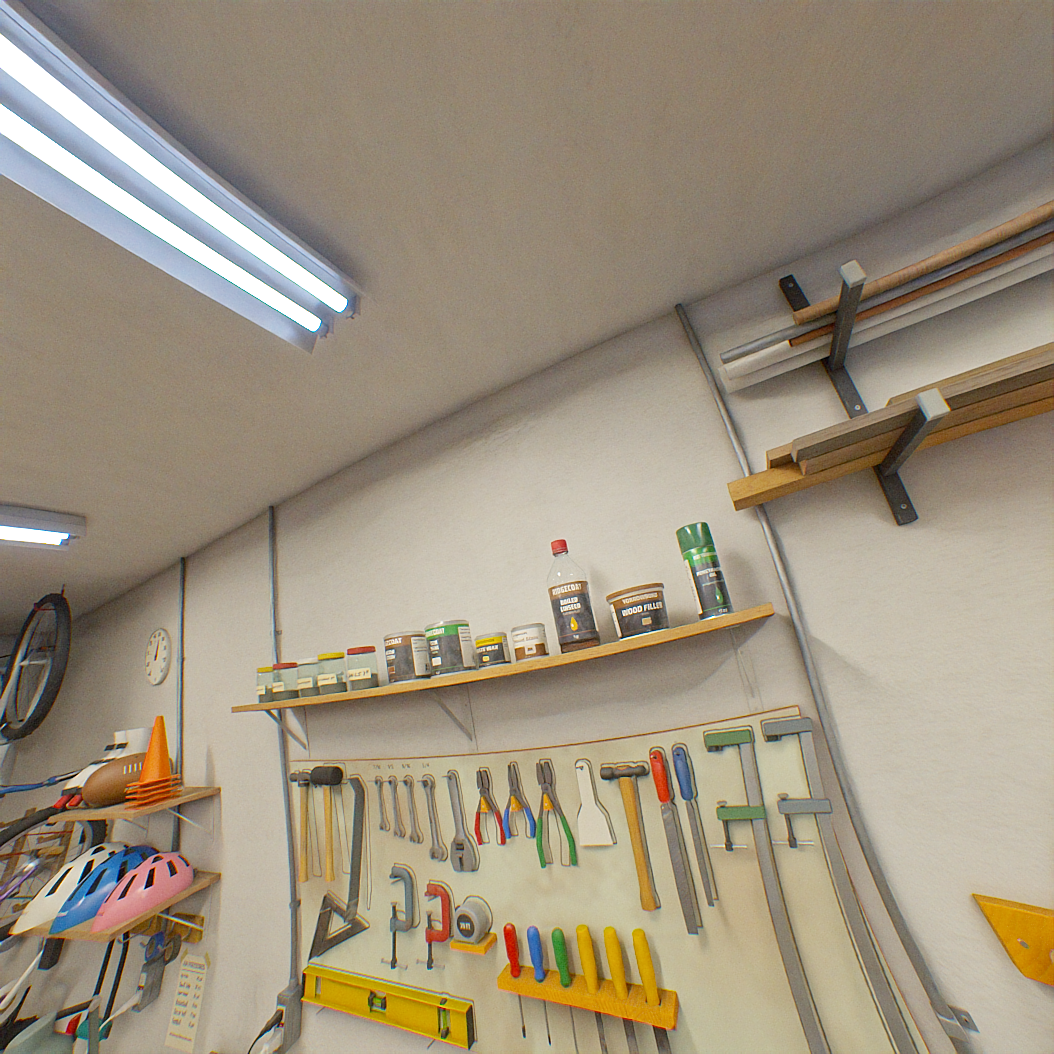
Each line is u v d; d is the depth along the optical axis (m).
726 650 0.906
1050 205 0.614
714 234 0.903
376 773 1.227
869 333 0.824
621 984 0.787
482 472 1.301
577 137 0.674
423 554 1.337
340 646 1.421
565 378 1.241
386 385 1.214
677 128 0.679
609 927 0.836
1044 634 0.668
